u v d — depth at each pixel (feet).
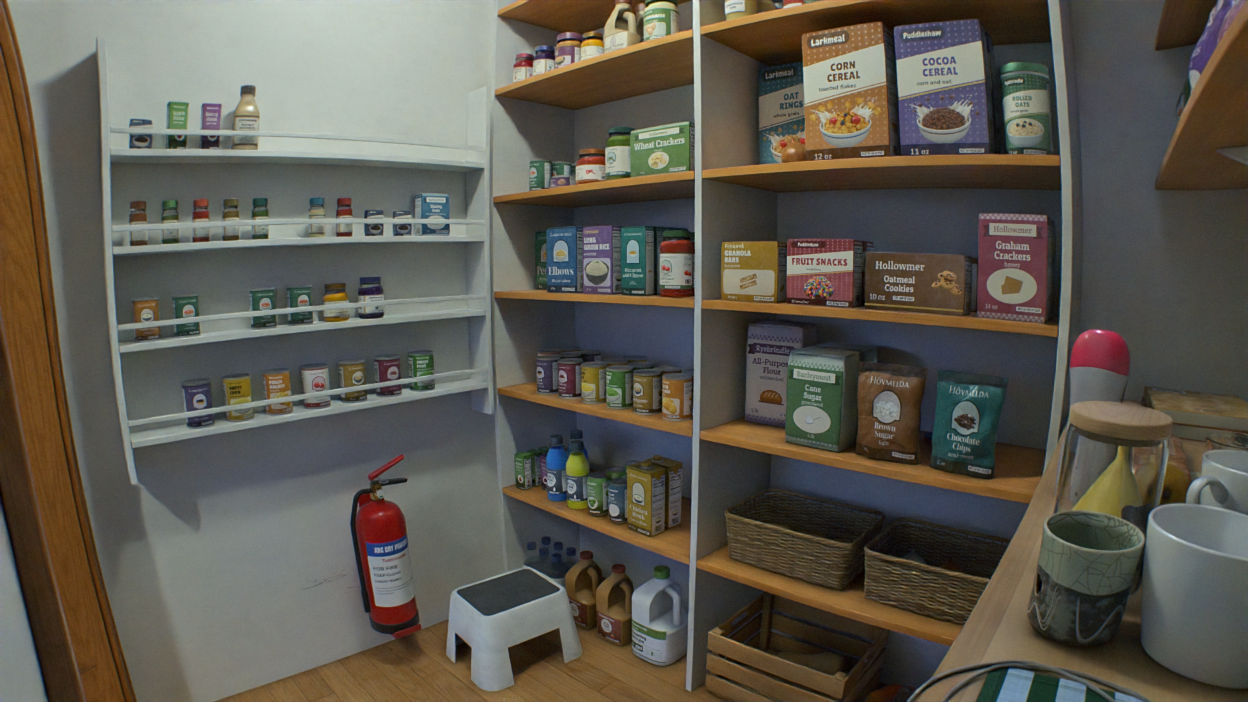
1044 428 4.279
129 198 3.904
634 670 5.818
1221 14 2.300
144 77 3.830
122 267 3.937
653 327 6.775
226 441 4.747
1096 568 1.133
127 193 3.886
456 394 6.515
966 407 3.757
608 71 5.605
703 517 5.249
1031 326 3.319
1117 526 1.271
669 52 5.041
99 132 3.665
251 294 4.632
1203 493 1.489
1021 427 4.406
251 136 4.359
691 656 5.405
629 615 6.261
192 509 4.525
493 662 5.418
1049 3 2.896
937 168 3.686
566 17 6.353
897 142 3.963
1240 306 3.214
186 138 3.964
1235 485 1.369
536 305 7.101
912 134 3.744
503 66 6.353
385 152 5.589
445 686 5.415
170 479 4.370
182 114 3.898
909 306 3.934
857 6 3.770
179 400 4.405
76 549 3.553
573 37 5.729
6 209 3.126
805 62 4.168
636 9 5.477
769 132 5.084
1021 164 3.219
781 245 4.583
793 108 4.901
